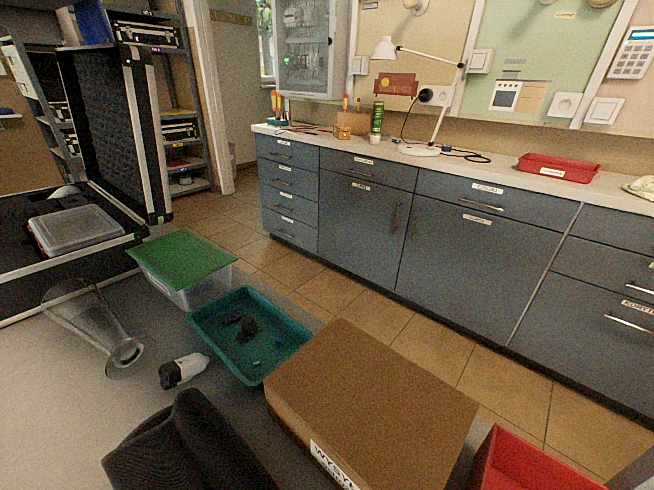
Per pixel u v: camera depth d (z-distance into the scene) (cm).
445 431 30.5
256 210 277.0
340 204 162.7
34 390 40.6
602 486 26.7
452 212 123.6
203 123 282.1
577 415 115.9
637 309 96.3
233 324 51.9
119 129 68.7
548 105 112.4
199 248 59.4
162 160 59.0
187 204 284.3
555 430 110.7
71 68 75.8
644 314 95.7
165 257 56.2
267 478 30.4
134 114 52.6
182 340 48.8
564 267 105.1
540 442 106.8
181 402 35.1
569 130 115.6
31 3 63.5
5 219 64.6
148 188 58.8
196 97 265.9
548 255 106.8
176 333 50.1
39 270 50.2
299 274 191.3
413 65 137.5
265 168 192.9
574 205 96.4
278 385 34.4
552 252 105.7
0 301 47.9
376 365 37.1
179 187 296.3
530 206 104.5
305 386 34.4
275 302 57.5
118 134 69.1
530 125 122.8
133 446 31.9
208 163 297.6
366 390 34.2
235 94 345.8
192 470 31.0
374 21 141.0
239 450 31.8
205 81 252.4
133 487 28.4
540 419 114.1
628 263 93.3
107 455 30.9
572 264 103.1
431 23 126.5
